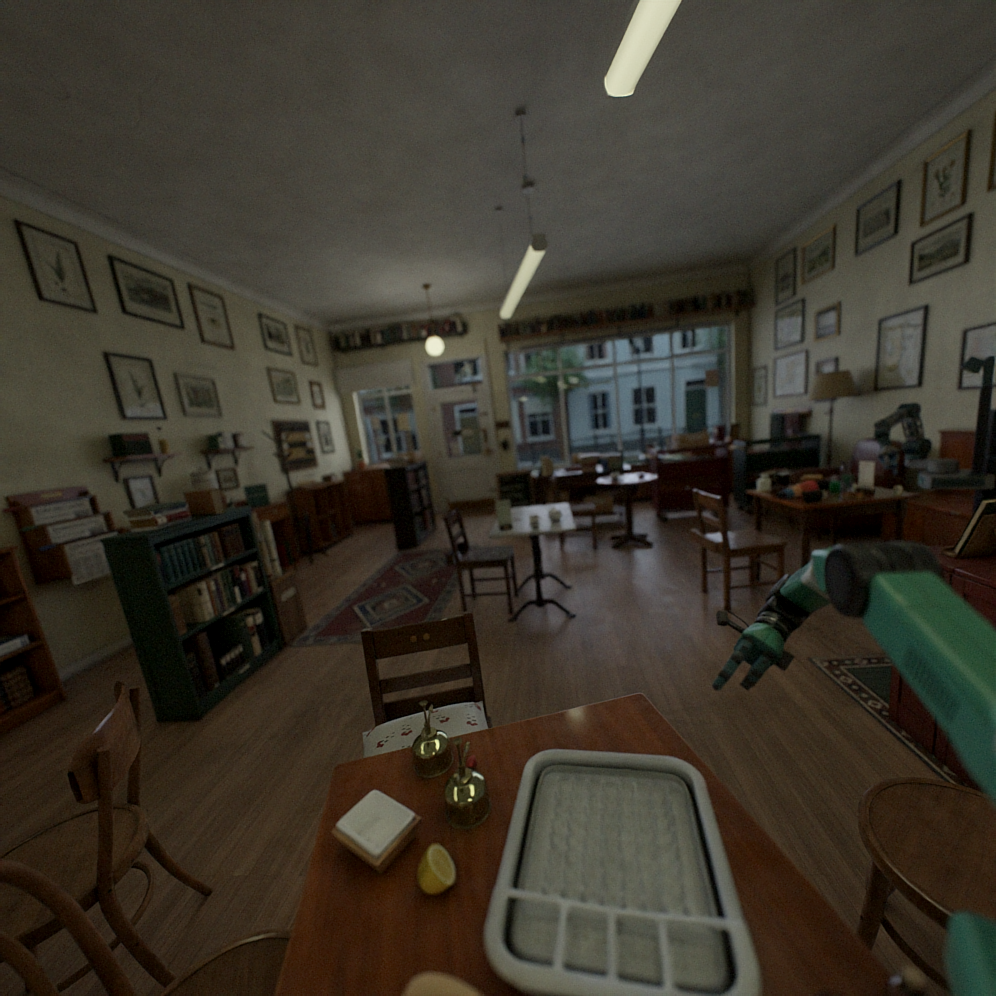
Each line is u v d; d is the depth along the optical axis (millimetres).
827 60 2853
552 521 3174
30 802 1983
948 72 3096
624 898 567
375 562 5320
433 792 855
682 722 2011
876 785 1071
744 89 3031
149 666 2422
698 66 2778
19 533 2967
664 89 2943
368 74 2551
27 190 3164
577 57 2602
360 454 7802
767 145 3734
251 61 2380
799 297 5664
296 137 2993
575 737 959
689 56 2690
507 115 3017
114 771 1059
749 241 5942
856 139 3799
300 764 2026
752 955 486
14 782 2129
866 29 2641
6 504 2917
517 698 2331
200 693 2506
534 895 578
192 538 2555
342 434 7816
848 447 5002
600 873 598
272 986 810
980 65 3063
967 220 3394
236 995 804
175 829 1744
